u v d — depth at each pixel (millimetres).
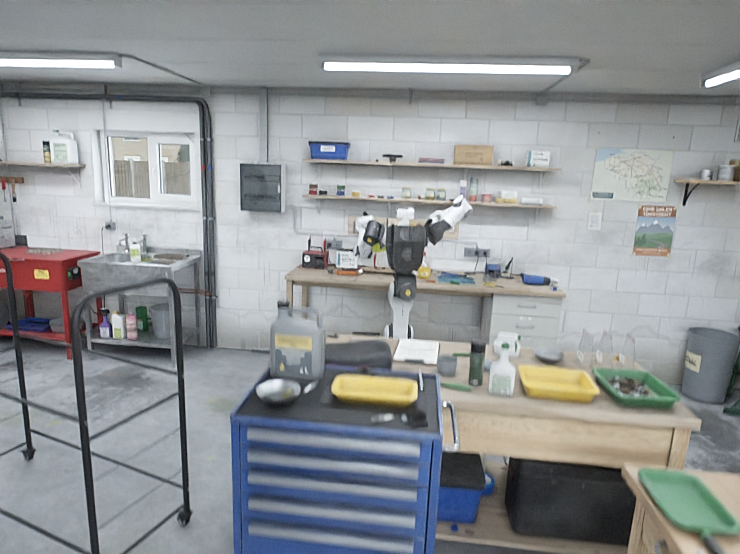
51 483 2658
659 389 2083
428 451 1501
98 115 4423
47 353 4436
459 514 2205
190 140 4476
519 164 4093
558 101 3959
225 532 2352
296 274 3930
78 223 4660
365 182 4269
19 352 2718
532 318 3760
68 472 2757
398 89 4072
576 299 4266
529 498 2123
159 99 4225
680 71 3023
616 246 4138
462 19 2180
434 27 2315
